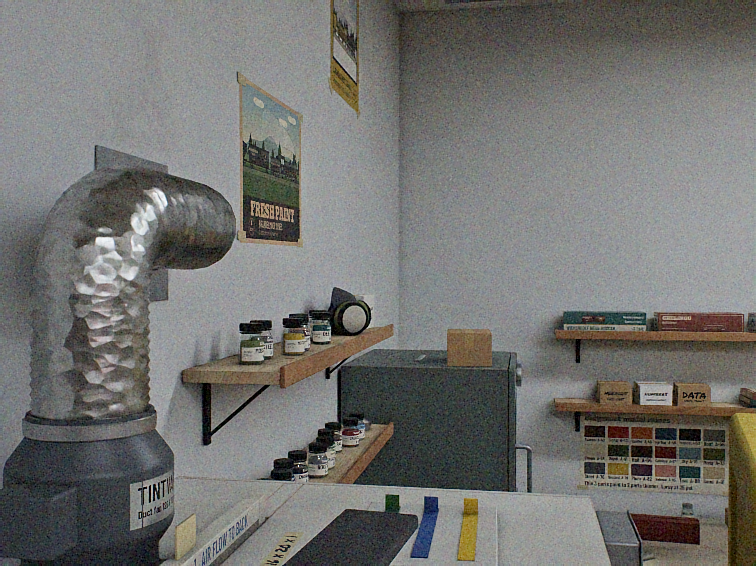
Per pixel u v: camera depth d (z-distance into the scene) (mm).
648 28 3076
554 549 813
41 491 644
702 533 2855
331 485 1057
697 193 3050
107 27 973
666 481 3078
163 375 1127
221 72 1340
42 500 626
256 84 1515
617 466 3110
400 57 3246
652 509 3091
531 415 3168
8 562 789
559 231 3142
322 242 2014
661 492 3085
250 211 1479
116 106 995
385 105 2922
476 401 2105
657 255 3078
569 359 3140
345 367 2166
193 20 1226
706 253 3047
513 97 3168
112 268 699
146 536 699
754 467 1650
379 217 2807
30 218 823
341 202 2223
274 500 986
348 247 2313
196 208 851
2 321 779
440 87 3218
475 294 3202
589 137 3118
